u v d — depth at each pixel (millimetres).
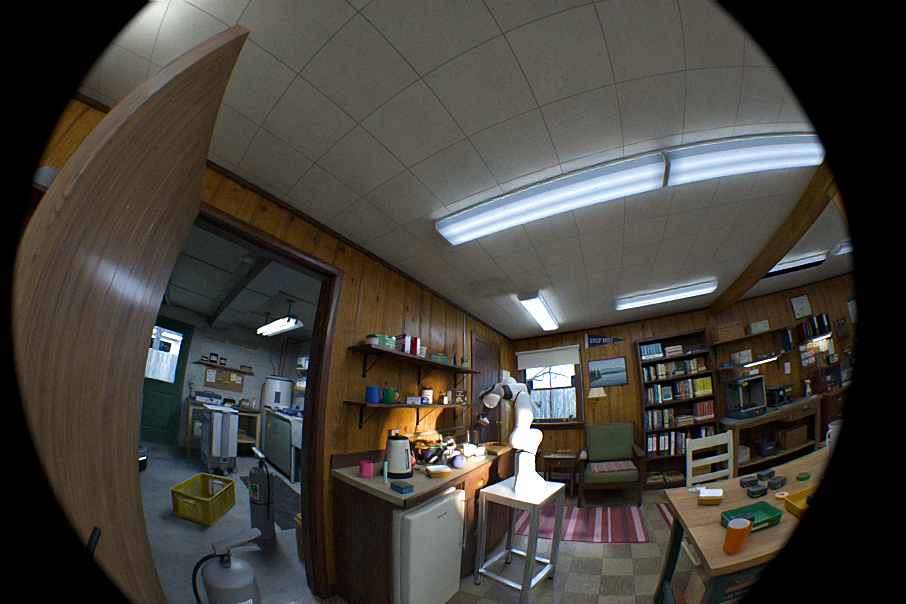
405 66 576
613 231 1293
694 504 552
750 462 1109
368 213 1312
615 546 1147
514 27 424
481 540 1156
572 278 1922
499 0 348
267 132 756
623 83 501
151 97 139
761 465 1103
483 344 3048
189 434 2326
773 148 327
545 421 3318
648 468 2183
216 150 768
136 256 336
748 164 481
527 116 729
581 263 1689
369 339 1443
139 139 172
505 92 649
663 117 558
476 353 2845
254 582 421
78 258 130
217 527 1122
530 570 868
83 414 156
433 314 2247
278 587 769
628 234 1292
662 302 2249
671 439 1984
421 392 1922
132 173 200
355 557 884
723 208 844
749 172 553
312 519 981
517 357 3824
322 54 502
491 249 1620
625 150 765
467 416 2445
